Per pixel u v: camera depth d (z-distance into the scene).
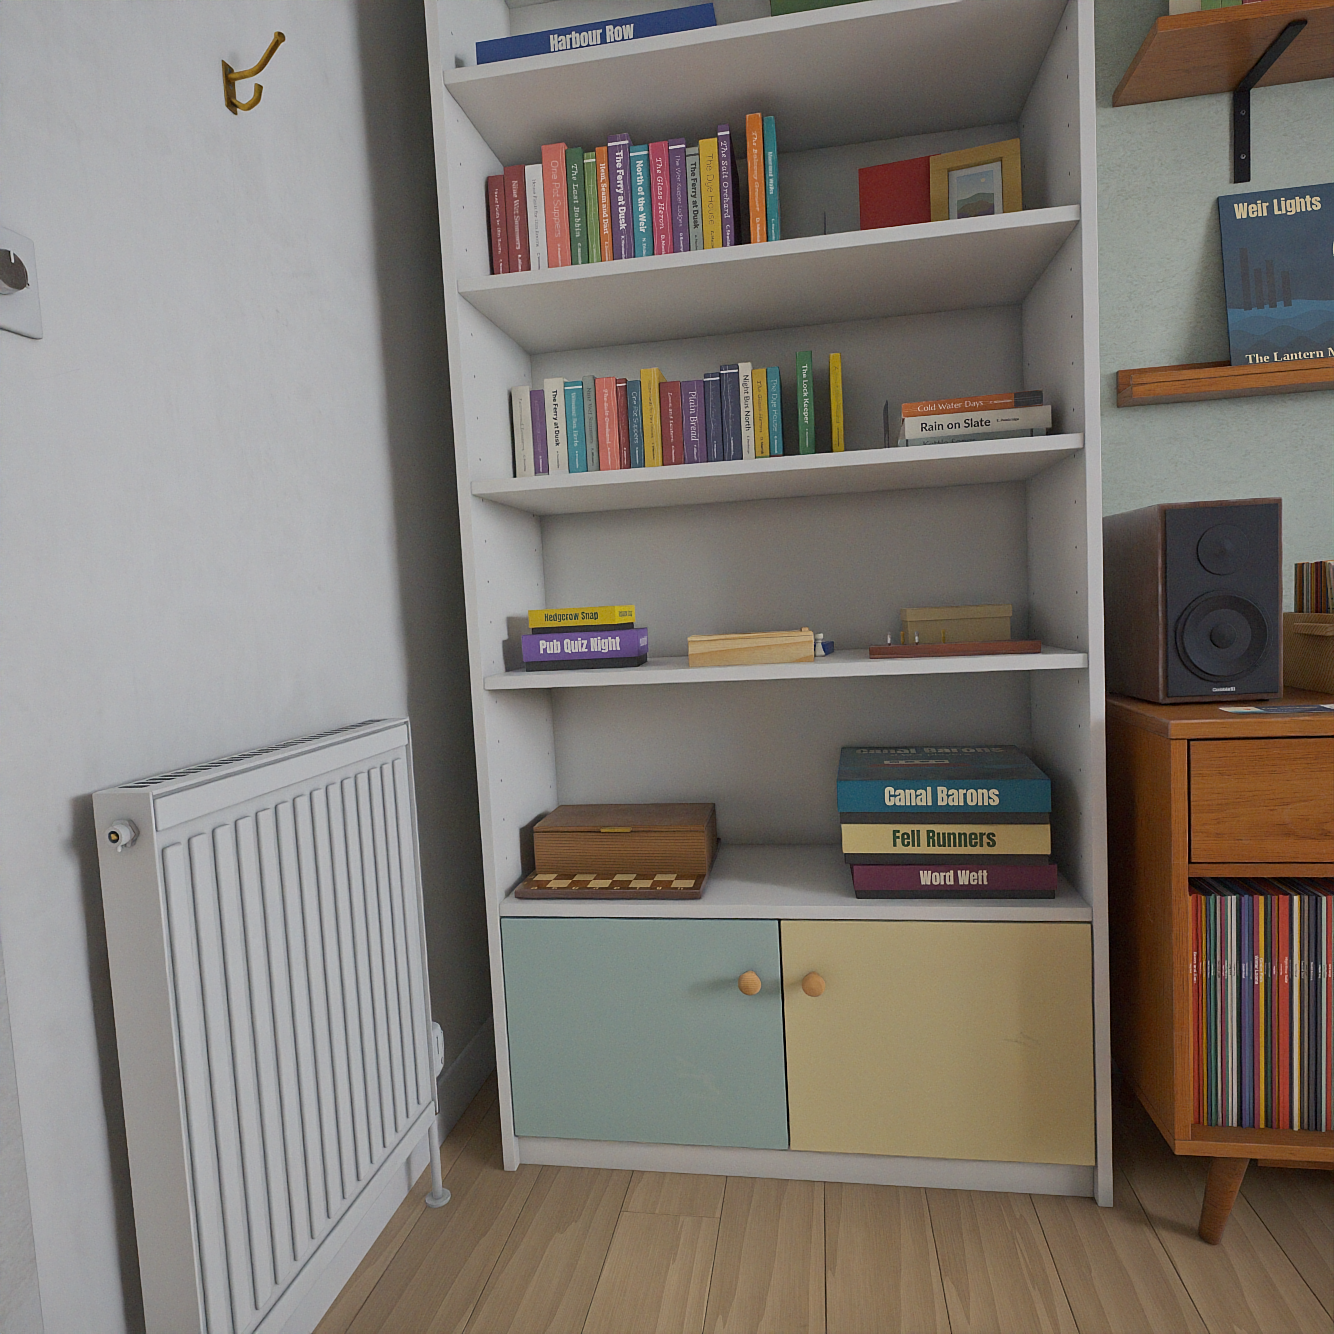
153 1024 0.782
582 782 1.684
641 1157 1.383
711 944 1.318
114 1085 0.823
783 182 1.536
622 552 1.636
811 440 1.419
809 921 1.291
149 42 0.920
